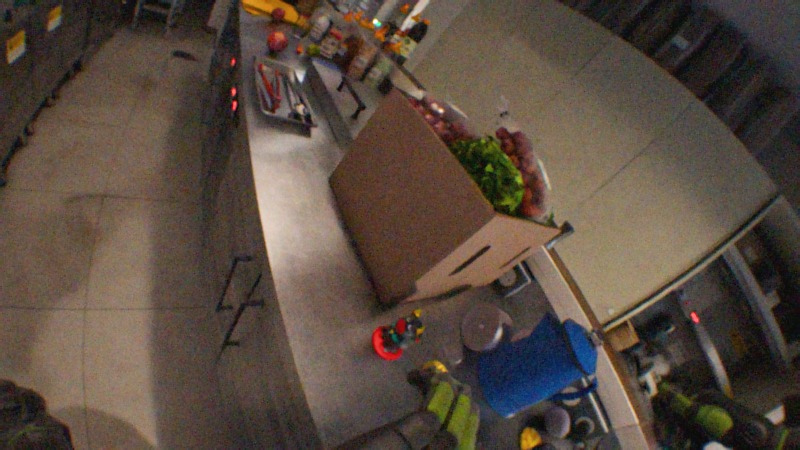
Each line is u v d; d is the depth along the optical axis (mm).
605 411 517
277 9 1156
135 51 1742
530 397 412
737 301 913
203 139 1376
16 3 355
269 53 867
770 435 66
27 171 792
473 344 494
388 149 459
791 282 600
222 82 1109
